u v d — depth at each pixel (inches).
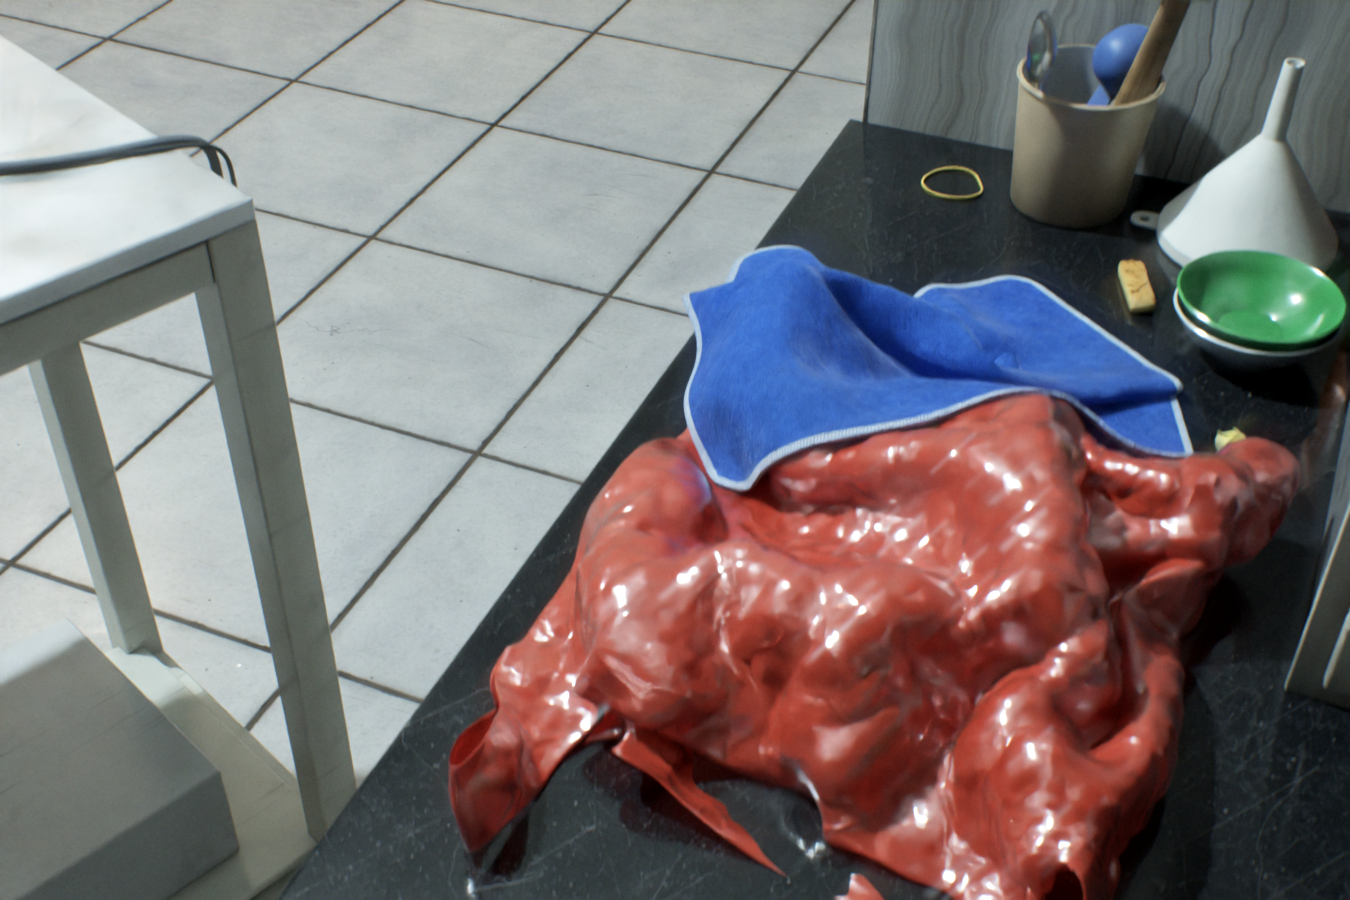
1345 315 33.65
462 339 89.94
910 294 36.87
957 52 41.19
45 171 38.98
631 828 25.19
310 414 84.62
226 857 52.23
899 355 33.39
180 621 72.91
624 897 24.21
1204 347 34.07
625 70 115.94
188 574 75.18
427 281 94.51
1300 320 34.68
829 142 107.70
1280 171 36.60
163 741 51.01
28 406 85.07
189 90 113.12
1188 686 27.56
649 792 25.73
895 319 33.03
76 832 48.33
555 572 29.68
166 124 109.23
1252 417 33.33
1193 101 39.53
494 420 84.24
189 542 76.89
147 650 59.52
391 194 102.27
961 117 42.18
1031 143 38.23
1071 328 35.62
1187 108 39.69
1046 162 38.14
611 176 104.14
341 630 72.36
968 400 29.08
